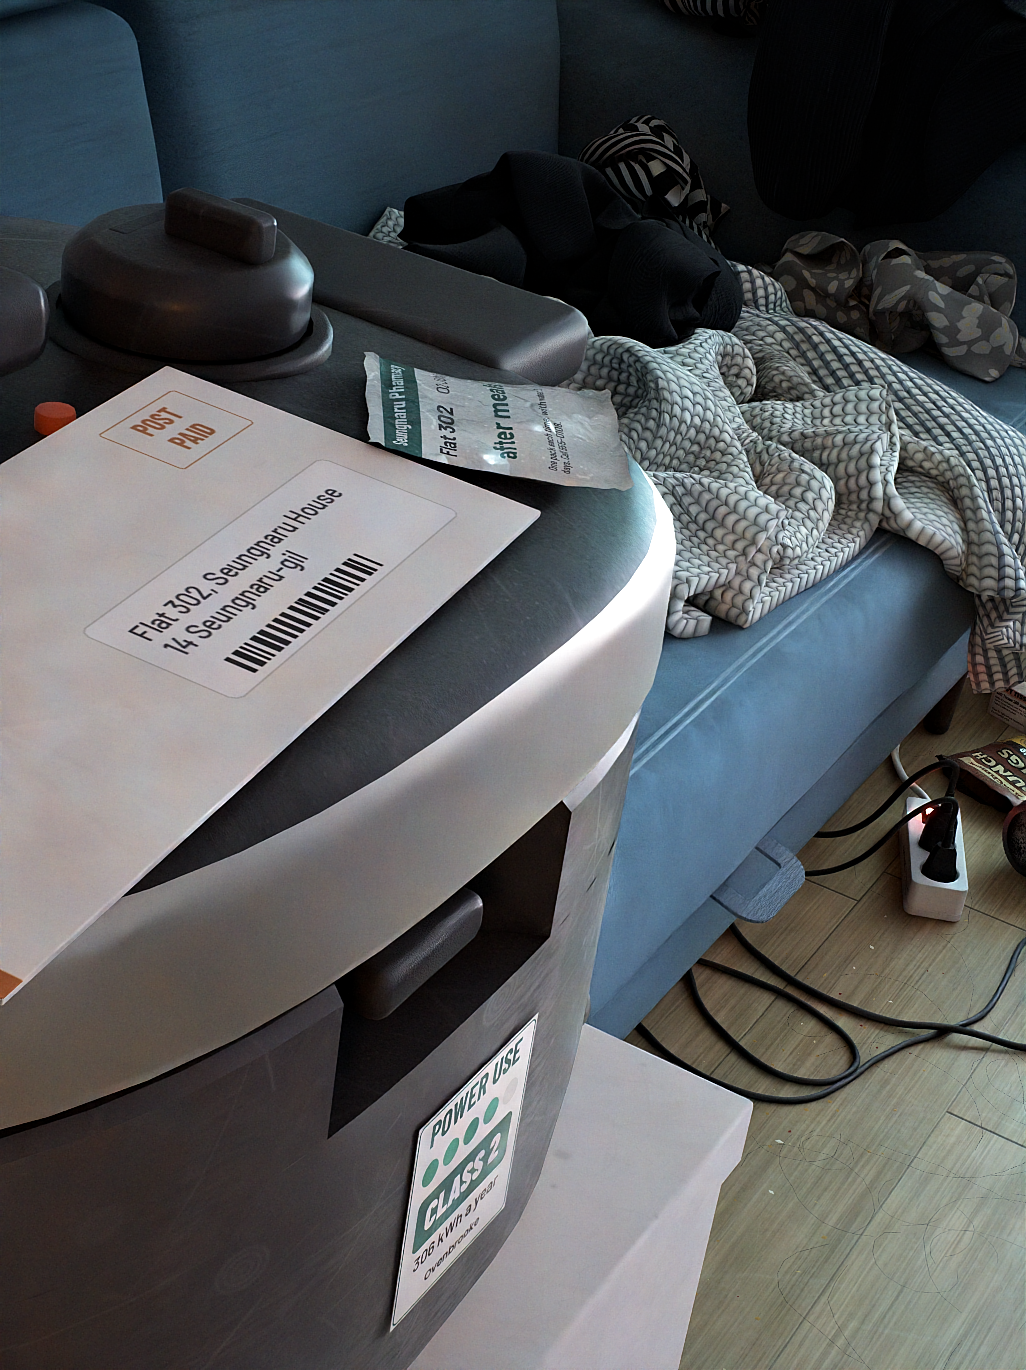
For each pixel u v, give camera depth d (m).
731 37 2.724
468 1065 0.523
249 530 0.484
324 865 0.427
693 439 2.036
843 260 2.536
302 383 0.557
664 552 0.547
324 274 0.633
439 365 0.585
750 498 1.957
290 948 0.429
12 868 0.379
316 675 0.443
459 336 0.608
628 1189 0.691
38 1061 0.396
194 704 0.428
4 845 0.384
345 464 0.516
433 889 0.465
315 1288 0.496
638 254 2.164
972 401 2.430
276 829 0.421
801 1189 1.988
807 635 1.955
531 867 0.532
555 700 0.488
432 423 0.538
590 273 2.256
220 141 2.182
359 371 0.571
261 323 0.553
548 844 0.529
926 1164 2.037
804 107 2.511
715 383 2.120
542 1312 0.645
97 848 0.388
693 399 2.028
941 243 2.607
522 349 0.611
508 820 0.486
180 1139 0.432
